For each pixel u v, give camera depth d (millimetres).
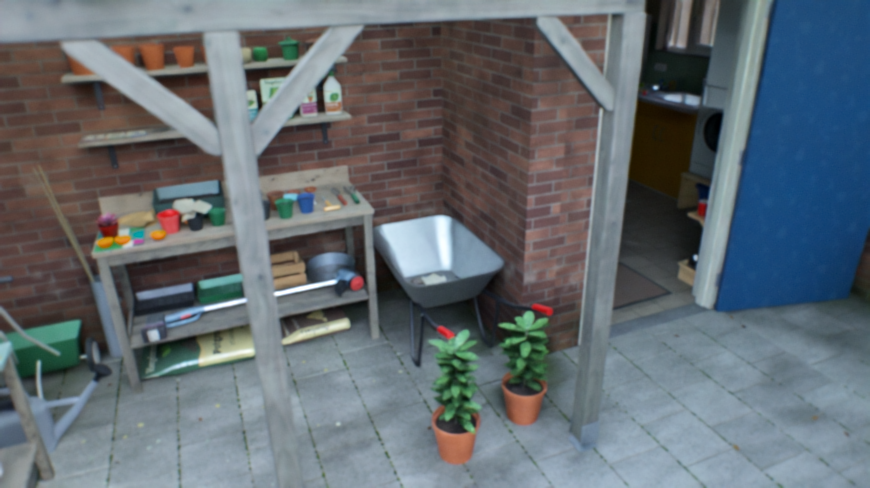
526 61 2793
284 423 2066
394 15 1710
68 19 1415
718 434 2845
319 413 3028
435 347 3551
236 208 1726
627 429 2886
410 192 3973
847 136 3469
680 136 5486
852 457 2685
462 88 3498
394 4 1699
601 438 2833
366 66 3551
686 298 4030
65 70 2972
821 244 3753
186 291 3595
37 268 3259
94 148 3152
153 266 3501
